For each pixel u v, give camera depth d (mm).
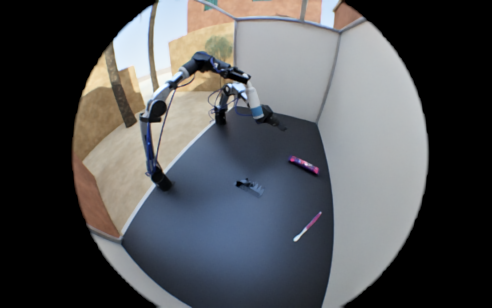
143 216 363
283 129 602
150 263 225
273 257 319
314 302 156
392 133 187
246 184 546
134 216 347
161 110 309
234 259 311
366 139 326
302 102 988
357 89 387
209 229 386
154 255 257
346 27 309
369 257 132
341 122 562
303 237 369
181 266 258
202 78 4601
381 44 131
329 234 363
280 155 703
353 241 232
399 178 142
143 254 241
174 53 3864
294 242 357
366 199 259
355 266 158
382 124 235
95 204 642
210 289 214
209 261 295
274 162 660
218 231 385
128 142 2125
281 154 709
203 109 3345
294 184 557
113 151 1842
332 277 211
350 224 290
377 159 250
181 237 343
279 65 828
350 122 462
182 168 593
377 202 204
